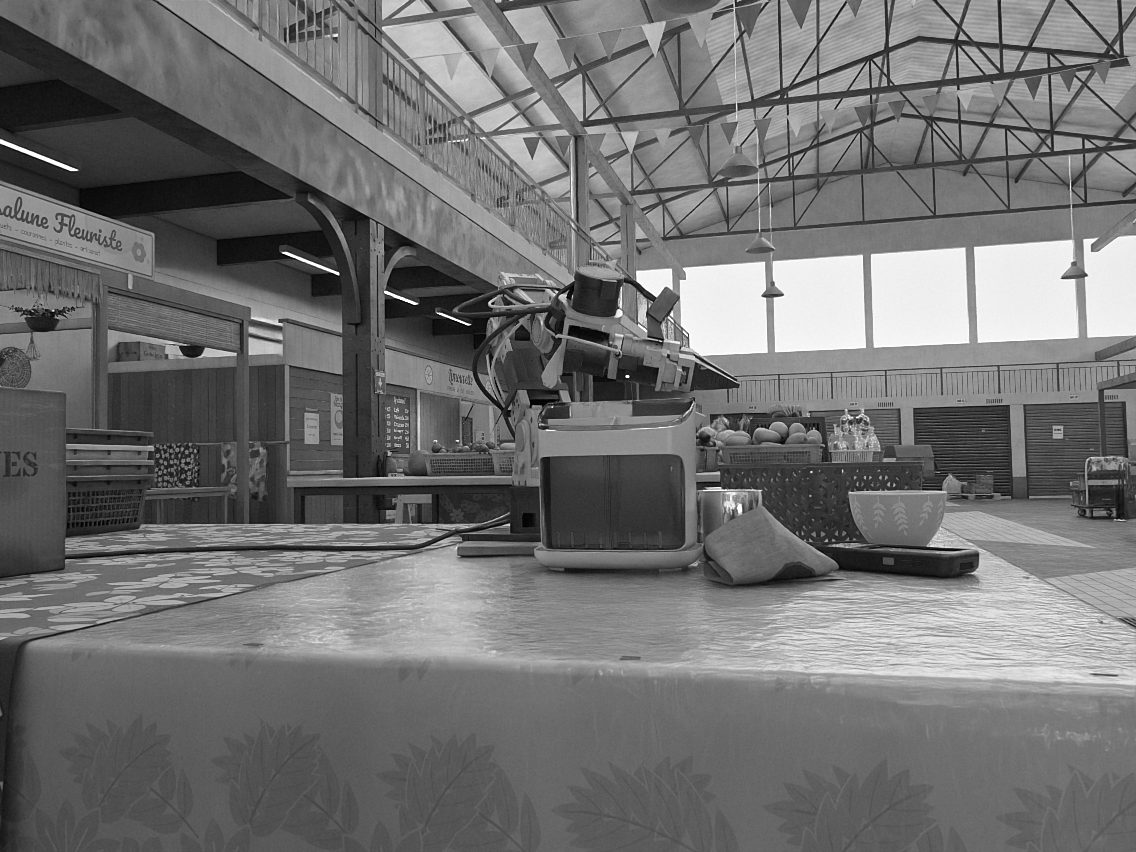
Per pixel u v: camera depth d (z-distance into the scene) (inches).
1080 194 1112.28
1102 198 1106.02
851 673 20.68
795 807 20.61
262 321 506.37
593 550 40.44
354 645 24.92
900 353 1157.13
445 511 214.70
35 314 244.81
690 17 325.99
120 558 50.85
